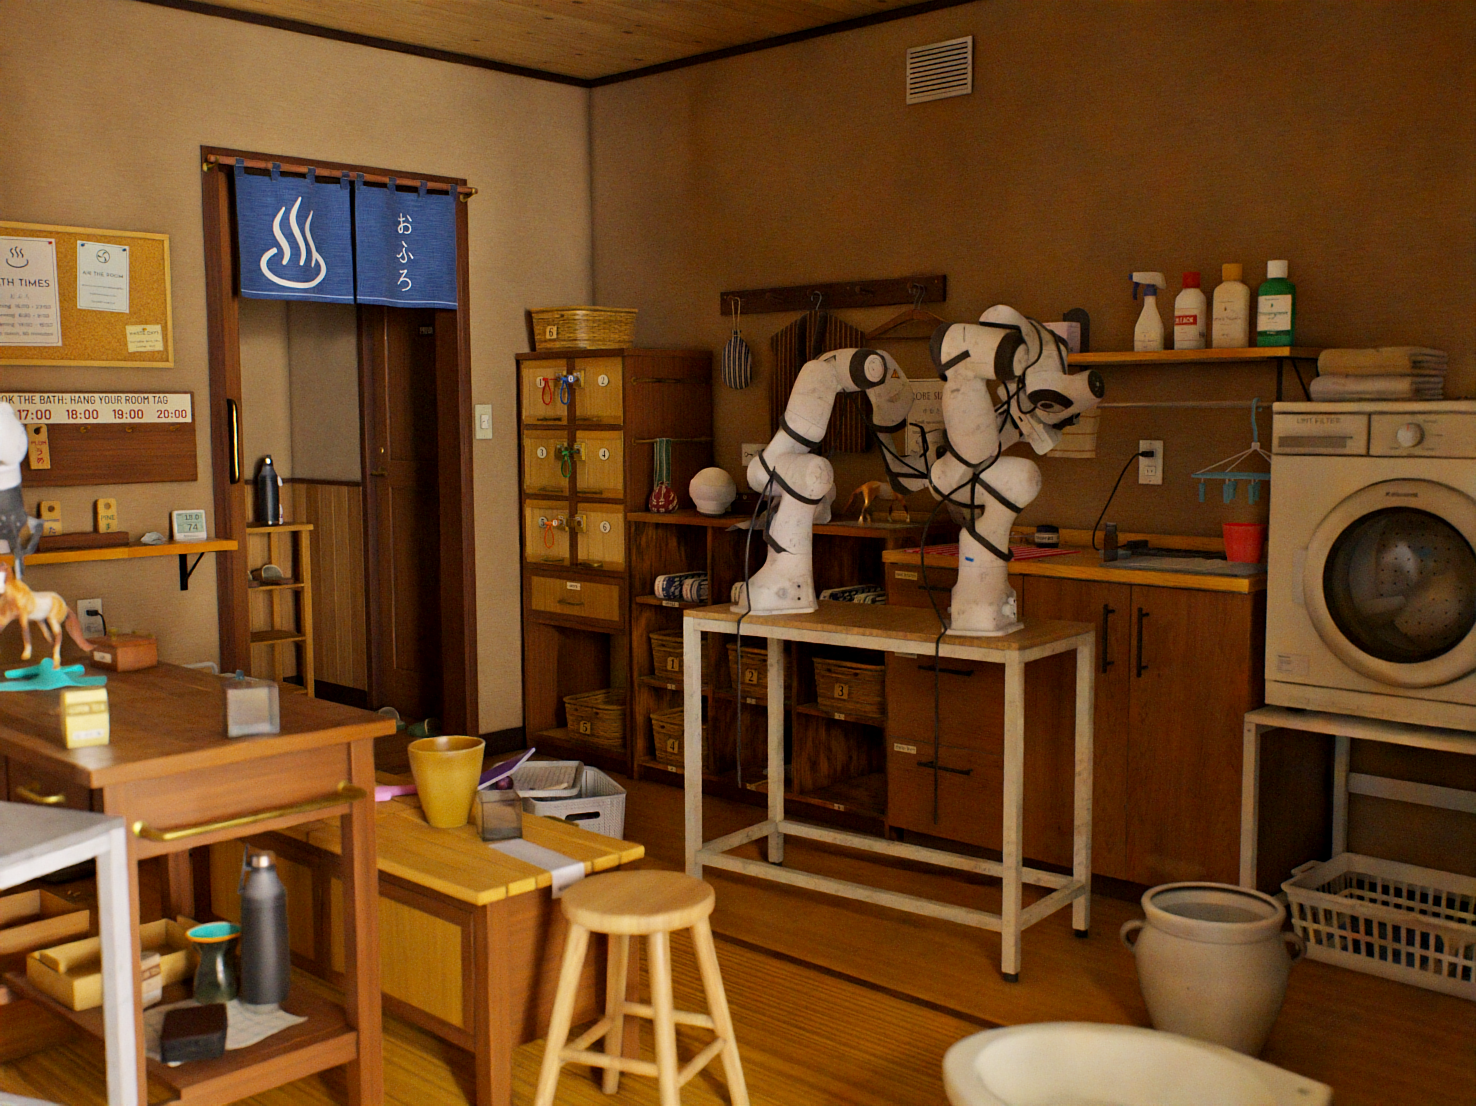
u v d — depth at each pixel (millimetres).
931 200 4609
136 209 4443
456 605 5398
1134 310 4169
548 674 5547
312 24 4795
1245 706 3509
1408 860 3763
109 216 4388
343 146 4918
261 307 6472
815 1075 2846
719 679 4854
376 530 6251
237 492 4874
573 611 5277
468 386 5320
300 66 4791
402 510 6135
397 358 6081
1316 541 3313
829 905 3821
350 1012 2582
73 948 2839
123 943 2199
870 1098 2752
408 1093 2781
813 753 4660
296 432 6574
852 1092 2774
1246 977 2817
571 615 5282
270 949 2617
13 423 2331
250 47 4666
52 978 2708
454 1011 2691
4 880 2001
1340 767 3826
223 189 4775
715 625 3728
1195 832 3619
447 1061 2915
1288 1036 3013
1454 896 3660
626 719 5127
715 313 5272
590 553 5198
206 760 2303
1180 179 4048
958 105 4517
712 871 4106
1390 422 3224
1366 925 3414
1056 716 3863
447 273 5168
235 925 2728
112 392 4410
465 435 5324
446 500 5393
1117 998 3211
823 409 3773
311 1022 2603
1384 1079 2818
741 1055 2938
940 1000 3204
